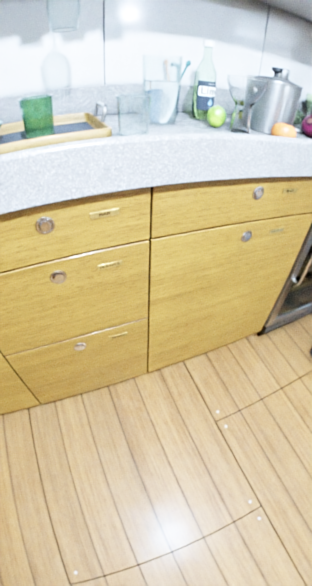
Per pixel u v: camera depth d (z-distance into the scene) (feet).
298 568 1.847
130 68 2.285
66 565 1.890
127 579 1.846
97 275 2.022
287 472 2.703
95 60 2.110
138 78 2.389
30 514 2.240
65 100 2.247
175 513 2.401
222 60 2.501
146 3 1.838
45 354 2.405
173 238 2.070
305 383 3.615
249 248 2.524
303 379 3.665
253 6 2.082
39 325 2.125
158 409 3.331
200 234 2.152
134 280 2.214
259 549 2.065
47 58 1.929
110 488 2.574
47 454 2.785
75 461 2.766
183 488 2.613
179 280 2.436
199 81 2.152
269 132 2.213
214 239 2.253
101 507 2.407
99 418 3.193
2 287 1.735
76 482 2.586
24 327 2.071
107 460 2.813
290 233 2.629
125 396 3.441
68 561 1.925
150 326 2.748
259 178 1.977
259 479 2.666
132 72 2.322
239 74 2.682
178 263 2.281
